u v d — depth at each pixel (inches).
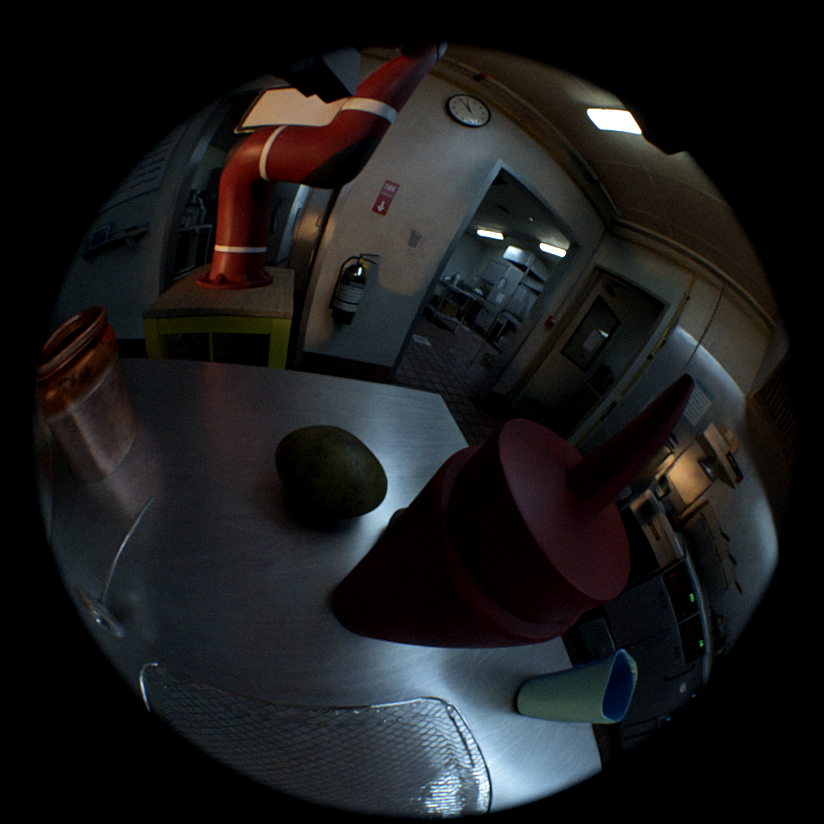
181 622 2.54
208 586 3.83
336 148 7.09
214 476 6.13
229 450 7.08
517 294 220.16
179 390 7.27
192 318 10.36
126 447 4.11
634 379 56.12
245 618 3.84
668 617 17.31
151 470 4.65
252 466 7.19
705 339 30.16
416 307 67.26
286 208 115.46
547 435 2.08
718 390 27.98
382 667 4.39
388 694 3.75
